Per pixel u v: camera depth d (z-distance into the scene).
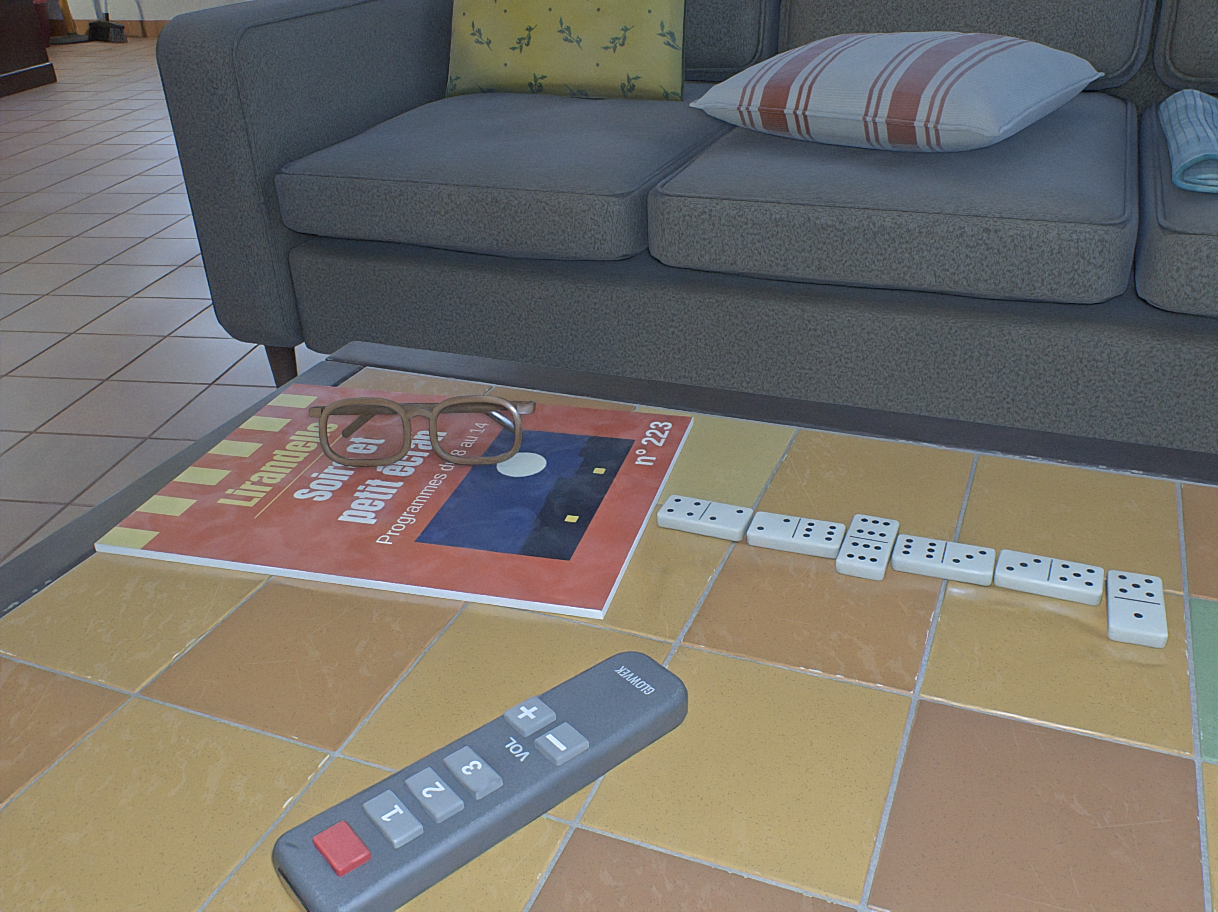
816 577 0.540
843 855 0.389
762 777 0.424
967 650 0.486
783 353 1.305
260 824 0.414
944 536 0.567
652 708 0.437
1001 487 0.608
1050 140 1.290
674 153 1.428
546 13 1.625
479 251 1.402
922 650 0.487
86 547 0.594
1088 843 0.389
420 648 0.504
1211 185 1.094
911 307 1.230
